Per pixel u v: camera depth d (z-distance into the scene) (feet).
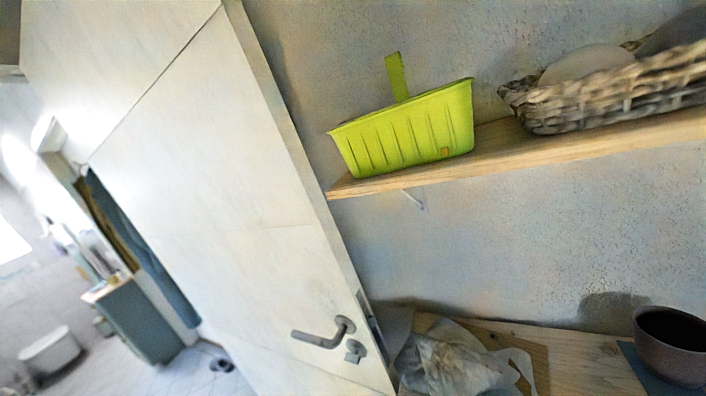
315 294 1.724
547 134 0.802
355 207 1.990
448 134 0.894
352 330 1.651
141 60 1.453
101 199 4.336
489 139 0.994
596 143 0.660
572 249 1.403
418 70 1.345
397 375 1.889
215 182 1.682
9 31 2.536
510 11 1.081
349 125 1.005
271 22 1.601
